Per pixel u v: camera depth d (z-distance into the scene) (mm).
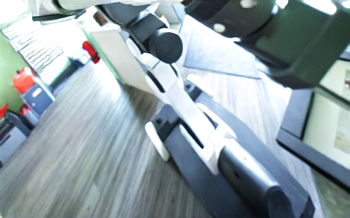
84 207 854
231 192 545
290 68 139
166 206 691
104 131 1231
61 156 1242
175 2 212
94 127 1324
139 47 530
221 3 152
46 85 2328
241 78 1015
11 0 2494
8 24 2375
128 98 1410
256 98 870
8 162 1523
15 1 2532
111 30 1140
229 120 735
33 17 263
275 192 420
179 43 414
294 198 471
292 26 143
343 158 160
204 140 634
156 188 762
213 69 1188
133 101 1345
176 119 861
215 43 1424
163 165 829
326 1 146
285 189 483
